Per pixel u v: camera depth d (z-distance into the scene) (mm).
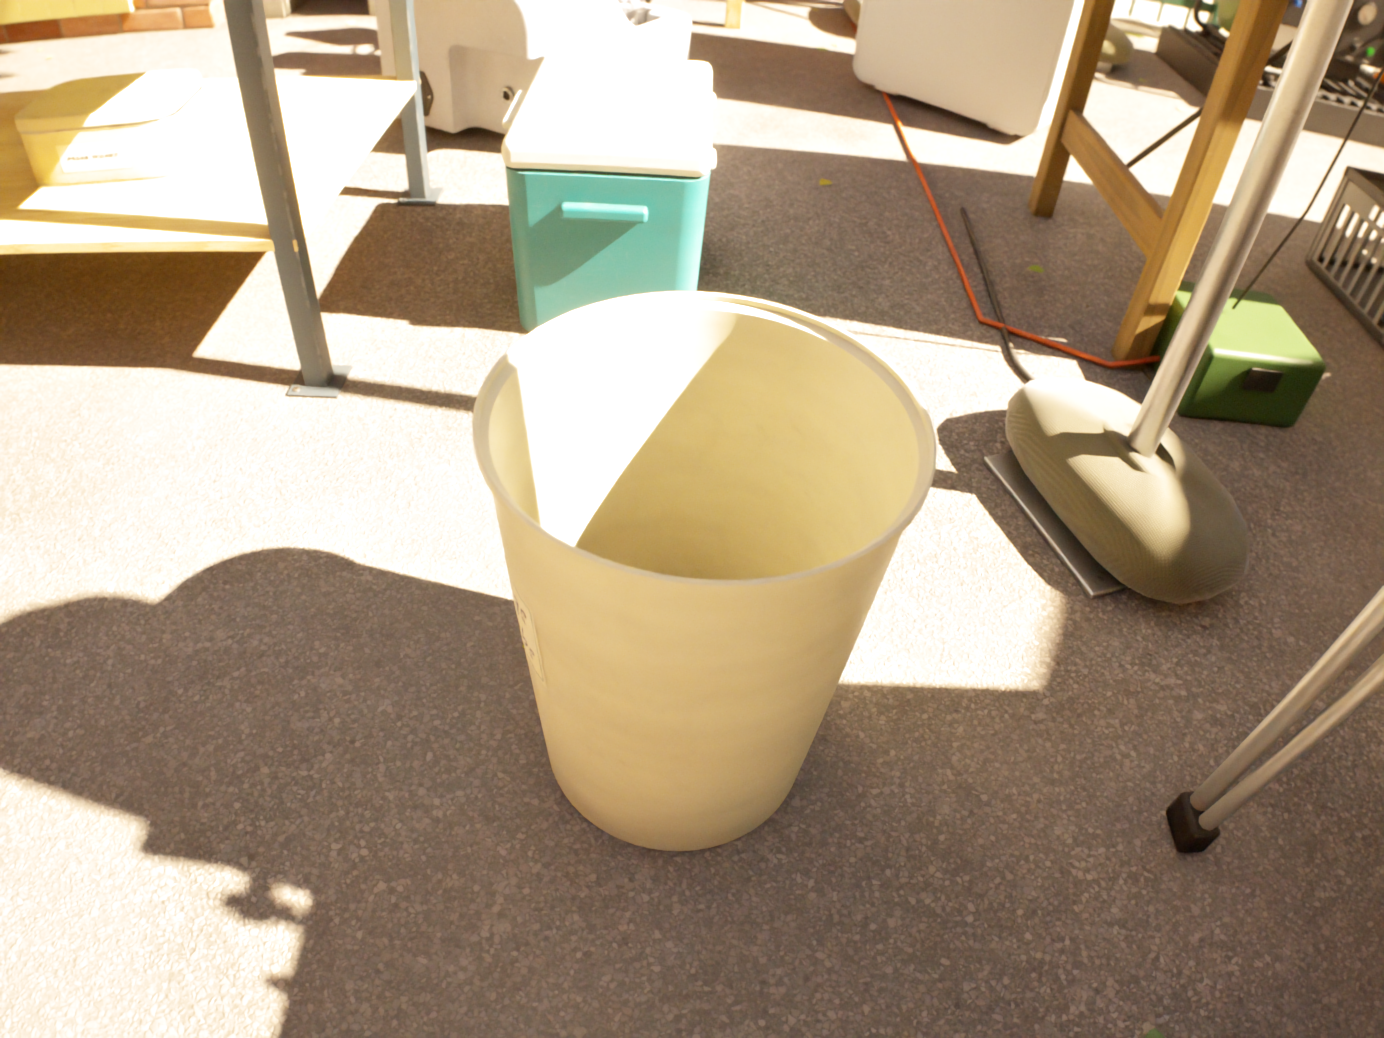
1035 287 1612
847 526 773
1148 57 2901
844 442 748
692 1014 726
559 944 763
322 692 930
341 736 894
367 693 933
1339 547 1171
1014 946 775
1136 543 1035
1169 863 834
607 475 826
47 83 2256
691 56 2427
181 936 734
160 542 1062
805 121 2113
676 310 740
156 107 1178
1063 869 830
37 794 813
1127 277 1675
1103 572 1099
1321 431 1367
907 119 2178
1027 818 869
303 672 945
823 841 846
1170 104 2524
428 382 1308
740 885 811
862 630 1030
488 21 1675
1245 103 1115
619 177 1210
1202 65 2635
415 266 1539
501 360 659
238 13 913
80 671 921
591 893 798
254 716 902
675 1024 719
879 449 706
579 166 1201
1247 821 868
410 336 1389
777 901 801
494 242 1608
